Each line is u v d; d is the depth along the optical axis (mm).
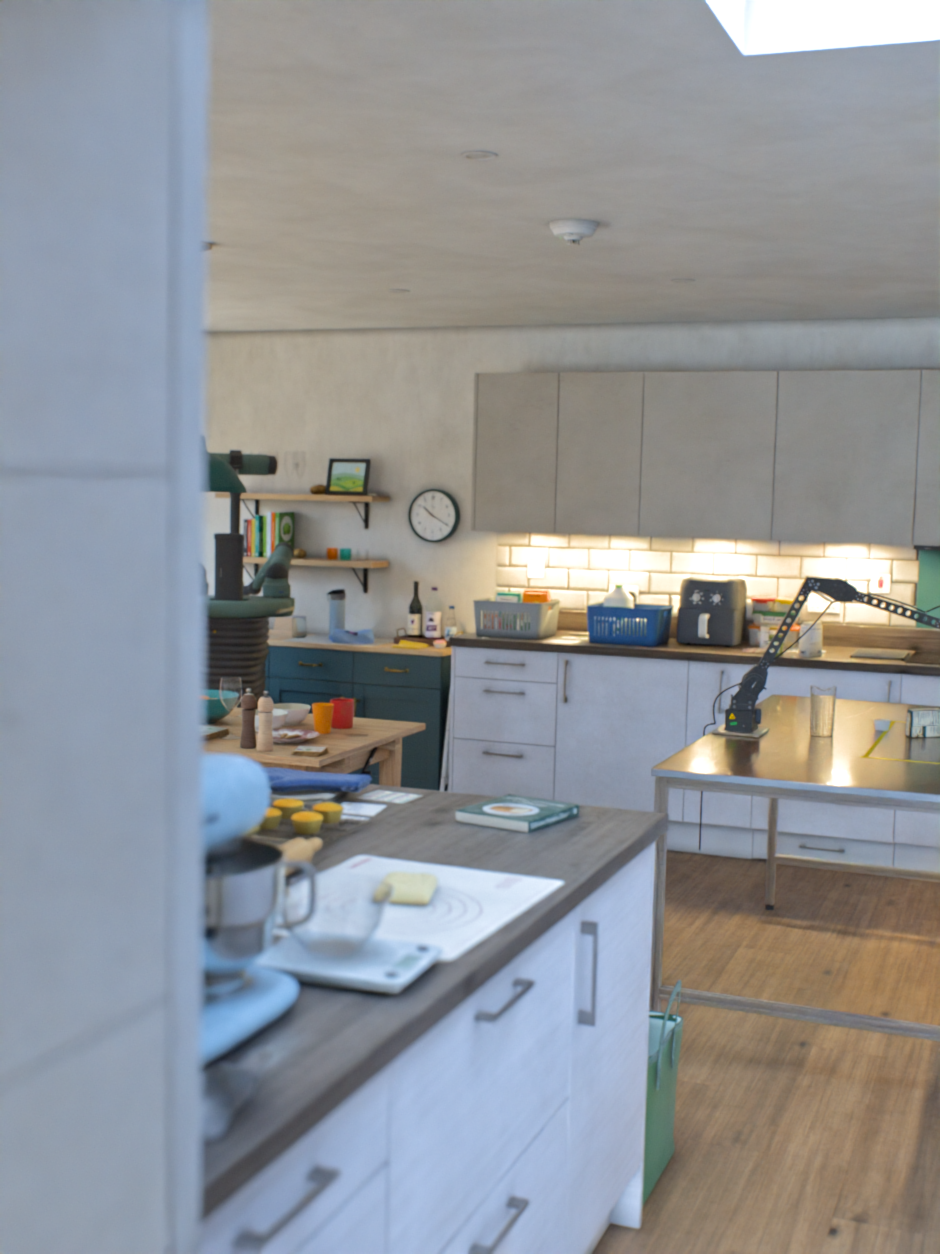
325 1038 1836
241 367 7957
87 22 987
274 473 7172
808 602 6965
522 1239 2474
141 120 1047
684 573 7180
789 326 6914
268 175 3981
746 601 7078
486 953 2191
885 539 6458
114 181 1023
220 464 5118
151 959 1118
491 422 7063
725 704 6552
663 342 7131
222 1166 1484
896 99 3089
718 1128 3788
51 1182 1023
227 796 1831
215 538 6924
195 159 1196
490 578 7543
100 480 1028
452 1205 2153
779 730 4881
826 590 4694
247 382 7951
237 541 6923
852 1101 3978
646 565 7239
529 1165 2487
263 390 7921
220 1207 1472
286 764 4728
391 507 7708
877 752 4495
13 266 935
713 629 6801
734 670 6526
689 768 4156
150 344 1072
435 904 2441
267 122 3405
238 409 7984
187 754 1212
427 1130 2045
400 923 2329
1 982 964
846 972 5068
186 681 1204
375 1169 1885
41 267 959
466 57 2862
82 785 1029
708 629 6810
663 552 7207
